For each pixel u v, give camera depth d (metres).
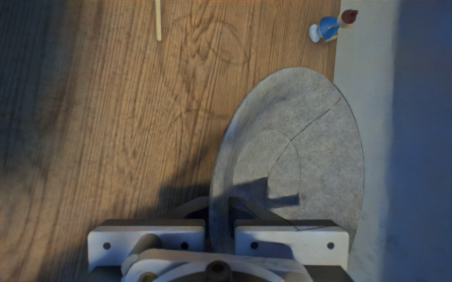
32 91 0.127
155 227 0.079
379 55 0.297
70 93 0.137
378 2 0.312
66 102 0.136
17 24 0.124
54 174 0.133
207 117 0.199
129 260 0.063
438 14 0.256
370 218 0.271
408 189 0.247
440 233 0.222
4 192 0.120
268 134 0.222
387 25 0.297
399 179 0.255
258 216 0.113
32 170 0.127
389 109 0.276
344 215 0.237
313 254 0.077
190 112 0.188
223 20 0.210
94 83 0.145
